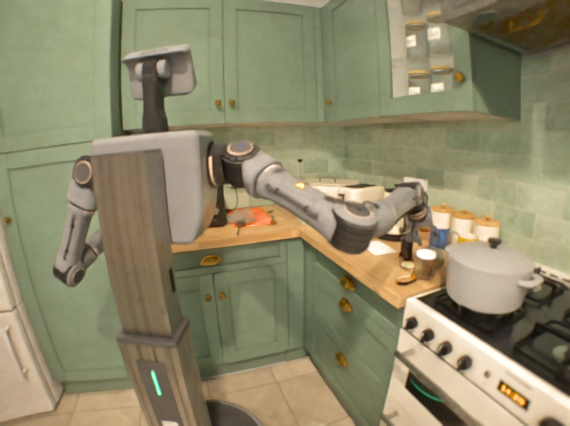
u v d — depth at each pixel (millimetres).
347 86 1480
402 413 833
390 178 1728
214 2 1395
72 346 1306
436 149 1355
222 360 1593
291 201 644
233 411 1143
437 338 707
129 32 1297
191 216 690
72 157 1142
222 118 1559
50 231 1174
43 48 995
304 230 1497
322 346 1502
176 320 692
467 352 606
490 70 801
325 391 1546
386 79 1173
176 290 707
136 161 557
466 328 649
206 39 1441
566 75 726
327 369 1457
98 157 557
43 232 1163
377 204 632
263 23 1512
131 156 555
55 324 1256
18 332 1103
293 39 1585
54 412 1259
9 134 1024
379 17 1126
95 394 1429
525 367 481
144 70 676
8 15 927
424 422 729
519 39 706
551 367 470
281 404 1466
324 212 595
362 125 1932
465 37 759
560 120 760
